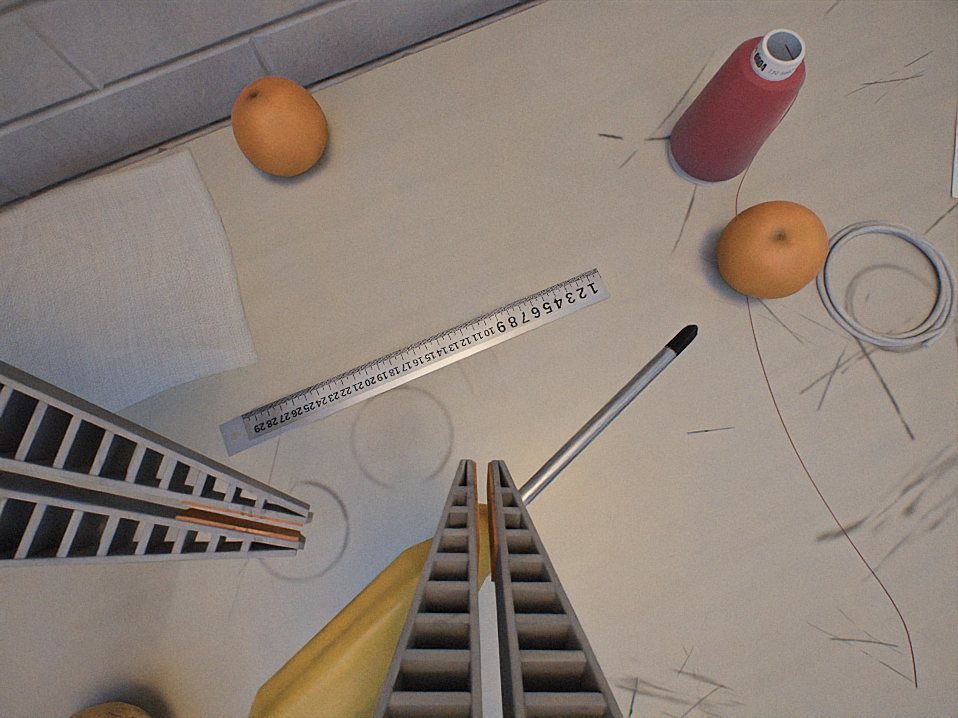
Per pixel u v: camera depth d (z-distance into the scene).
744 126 0.346
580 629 0.108
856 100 0.428
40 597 0.358
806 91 0.430
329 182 0.420
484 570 0.160
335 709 0.143
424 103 0.433
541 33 0.446
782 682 0.340
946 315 0.386
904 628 0.346
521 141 0.425
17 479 0.138
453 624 0.109
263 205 0.416
